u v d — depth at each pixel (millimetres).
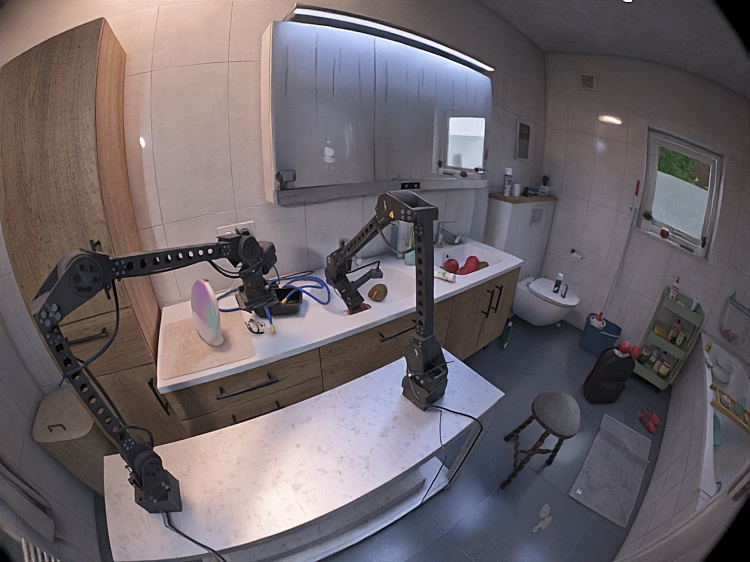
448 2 1070
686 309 982
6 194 283
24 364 599
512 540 730
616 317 1781
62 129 350
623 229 1612
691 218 1055
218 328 753
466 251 1667
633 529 433
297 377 885
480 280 1239
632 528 449
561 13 922
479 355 1974
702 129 650
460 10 1128
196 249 493
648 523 355
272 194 976
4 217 296
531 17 1140
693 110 660
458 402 732
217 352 775
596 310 1968
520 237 1943
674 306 1082
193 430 737
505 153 1794
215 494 453
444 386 738
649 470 715
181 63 684
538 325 2069
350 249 907
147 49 581
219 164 931
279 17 775
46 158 348
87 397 270
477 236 1944
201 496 439
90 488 697
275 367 822
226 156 934
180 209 913
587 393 1405
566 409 933
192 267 1019
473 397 744
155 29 555
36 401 602
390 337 985
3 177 259
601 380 1307
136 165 755
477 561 677
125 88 606
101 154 481
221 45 728
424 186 1308
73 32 229
